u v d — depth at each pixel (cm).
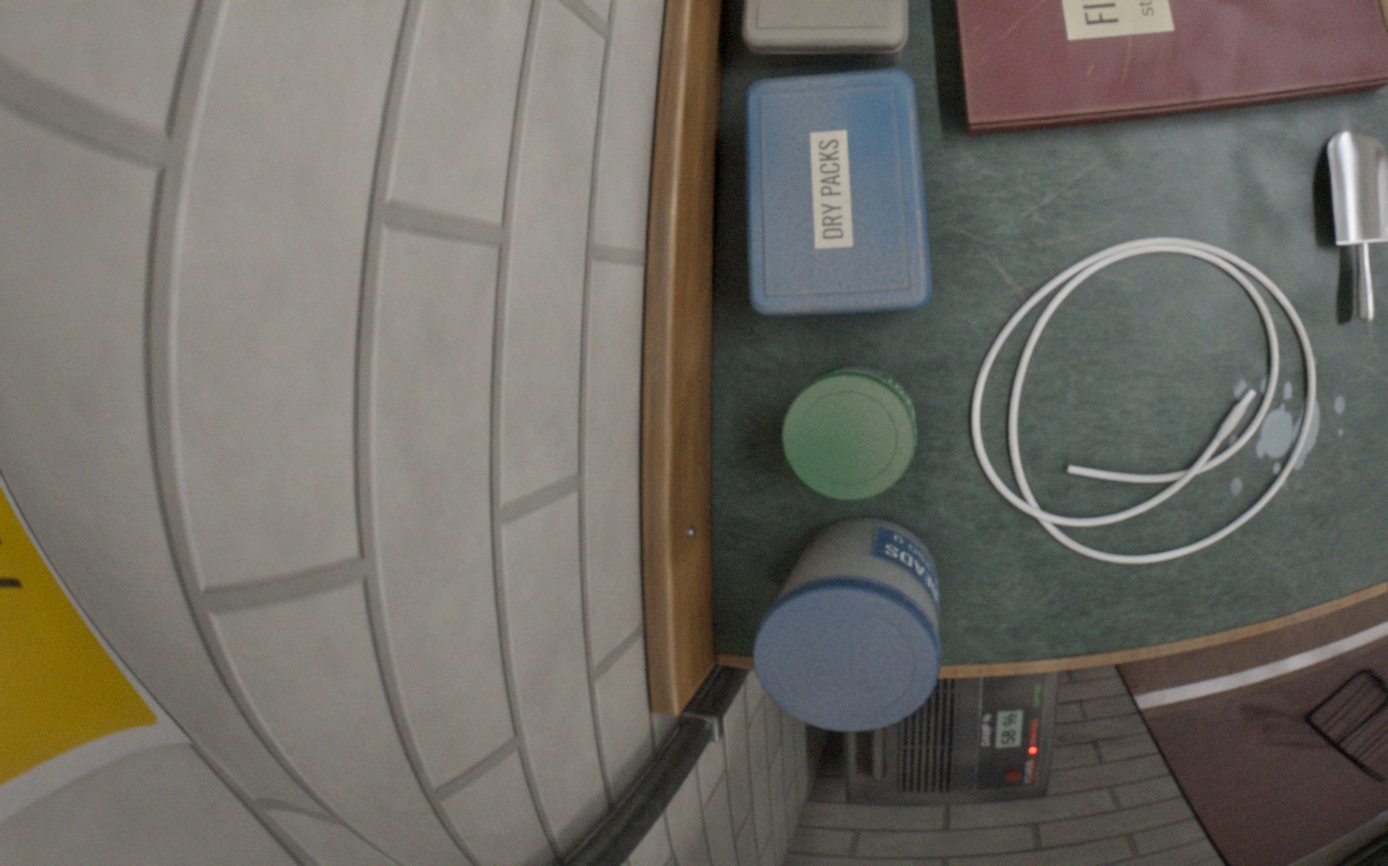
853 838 45.8
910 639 25.4
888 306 38.5
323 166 16.1
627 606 28.7
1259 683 83.0
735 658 34.4
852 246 39.9
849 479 34.0
